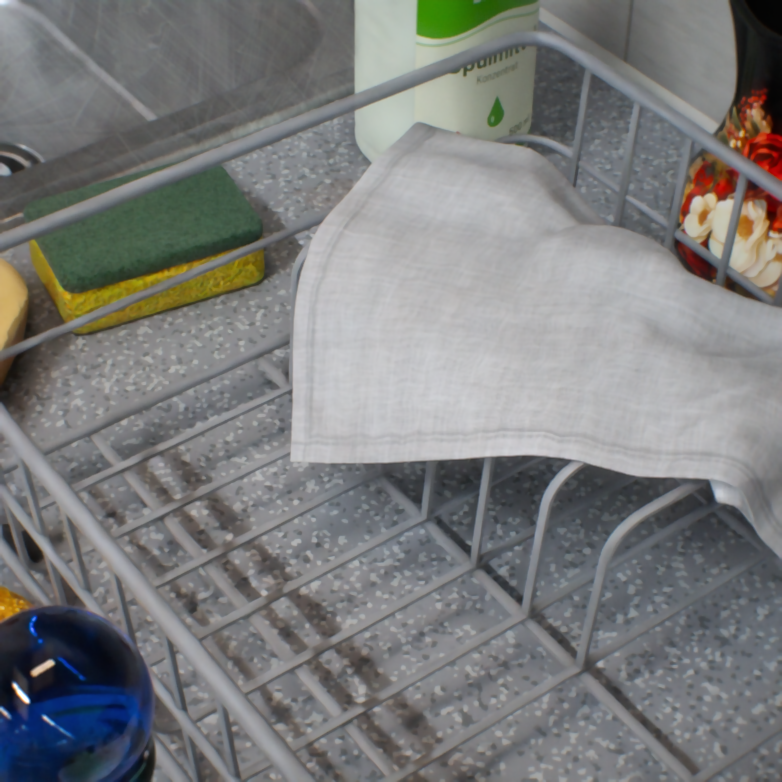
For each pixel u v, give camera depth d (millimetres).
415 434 634
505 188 702
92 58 1250
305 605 679
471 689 650
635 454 598
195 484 726
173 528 680
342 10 993
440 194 703
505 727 638
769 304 697
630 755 629
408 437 636
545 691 621
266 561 696
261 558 697
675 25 906
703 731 637
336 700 646
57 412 757
